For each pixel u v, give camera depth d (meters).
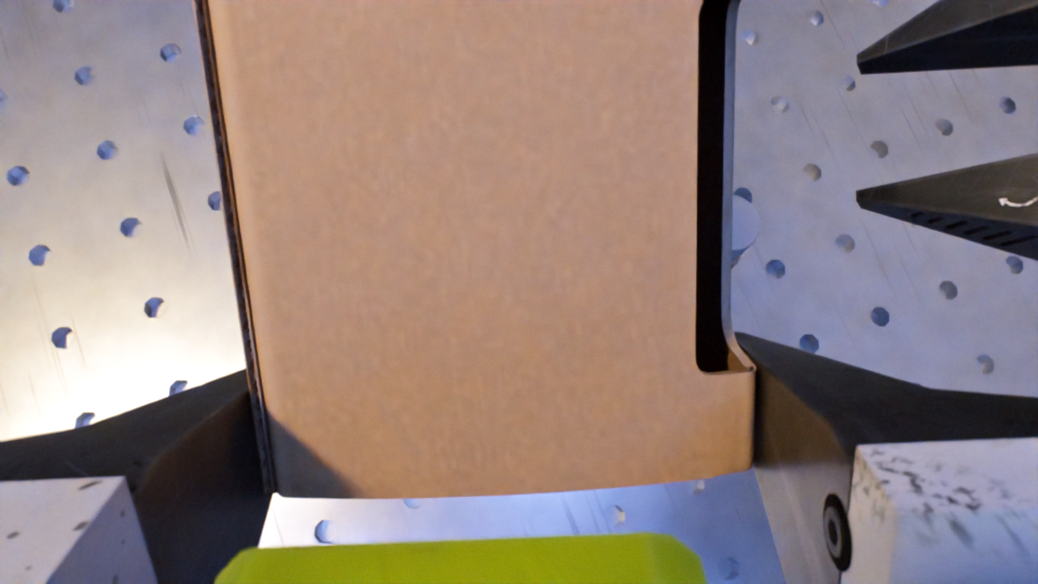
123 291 0.475
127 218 0.485
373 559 0.057
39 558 0.078
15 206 0.479
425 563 0.057
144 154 0.495
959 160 0.553
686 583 0.056
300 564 0.057
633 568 0.055
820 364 0.121
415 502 0.476
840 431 0.093
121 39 0.510
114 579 0.086
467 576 0.055
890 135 0.552
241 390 0.126
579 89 0.110
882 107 0.556
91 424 0.112
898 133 0.553
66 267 0.474
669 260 0.118
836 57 0.561
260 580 0.056
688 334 0.121
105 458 0.097
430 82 0.110
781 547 0.117
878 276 0.527
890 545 0.078
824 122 0.549
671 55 0.110
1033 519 0.076
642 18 0.109
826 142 0.546
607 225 0.115
